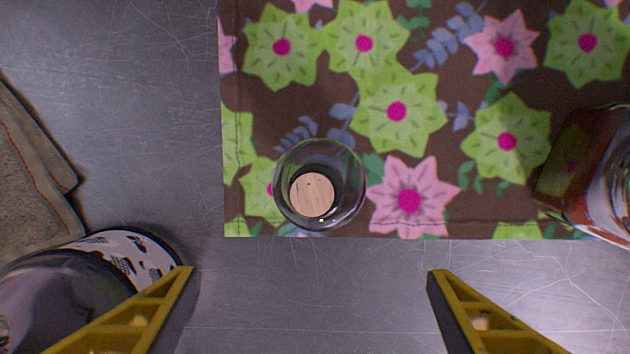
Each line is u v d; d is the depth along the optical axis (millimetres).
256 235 287
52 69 290
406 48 274
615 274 276
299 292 289
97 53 287
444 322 113
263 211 285
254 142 283
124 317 109
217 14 281
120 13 285
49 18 288
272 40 279
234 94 282
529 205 275
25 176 281
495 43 271
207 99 285
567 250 277
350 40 276
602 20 266
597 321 278
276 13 278
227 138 284
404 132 277
